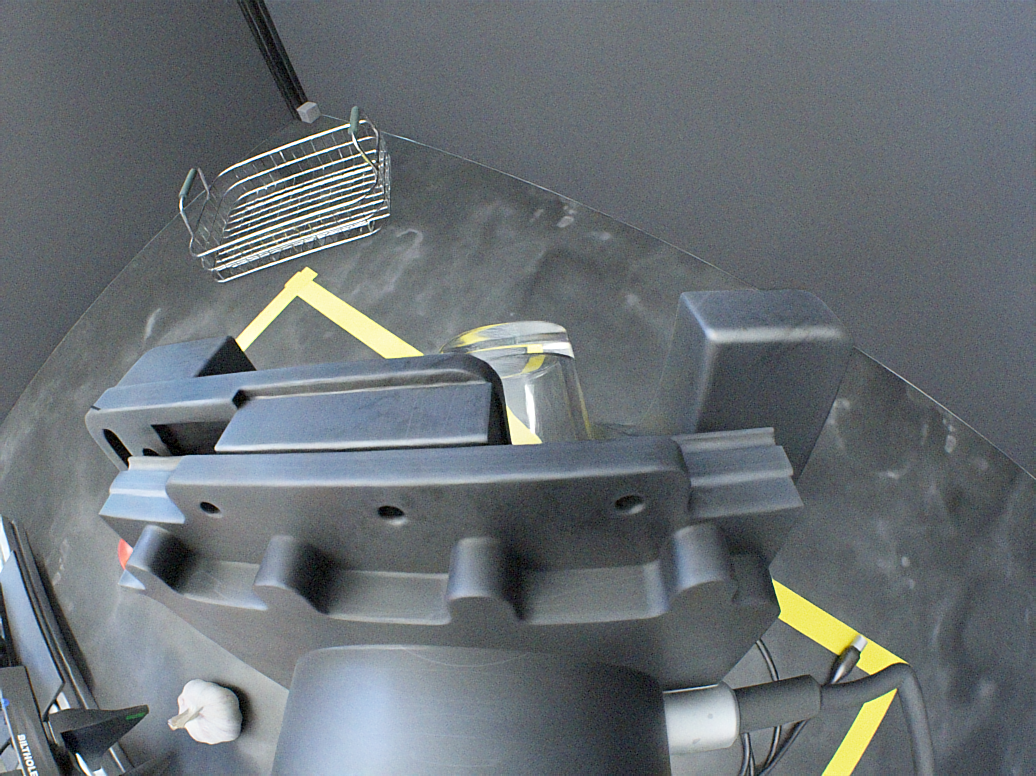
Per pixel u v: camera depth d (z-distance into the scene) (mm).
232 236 580
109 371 504
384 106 586
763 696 56
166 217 623
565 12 321
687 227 441
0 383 479
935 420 354
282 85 637
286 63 612
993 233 219
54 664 291
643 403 401
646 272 463
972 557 292
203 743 299
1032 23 109
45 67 336
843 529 328
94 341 537
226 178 660
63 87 373
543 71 390
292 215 578
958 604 278
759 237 389
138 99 476
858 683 56
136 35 414
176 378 53
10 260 426
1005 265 225
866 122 239
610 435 118
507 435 52
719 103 310
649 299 448
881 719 253
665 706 57
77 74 379
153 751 293
